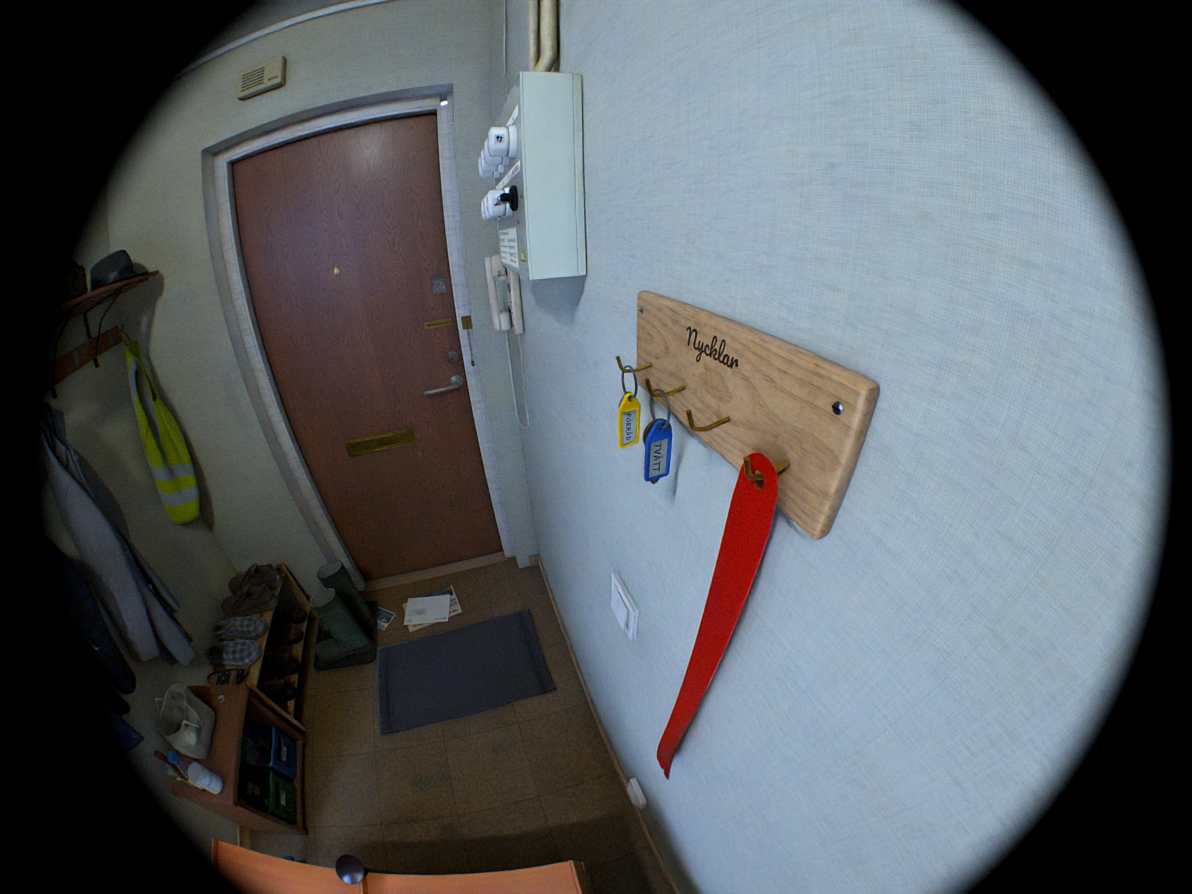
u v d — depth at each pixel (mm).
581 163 376
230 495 1199
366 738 1140
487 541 1991
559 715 1311
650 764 662
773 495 174
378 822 864
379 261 1192
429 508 1767
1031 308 72
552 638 1615
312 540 1450
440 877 449
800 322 174
